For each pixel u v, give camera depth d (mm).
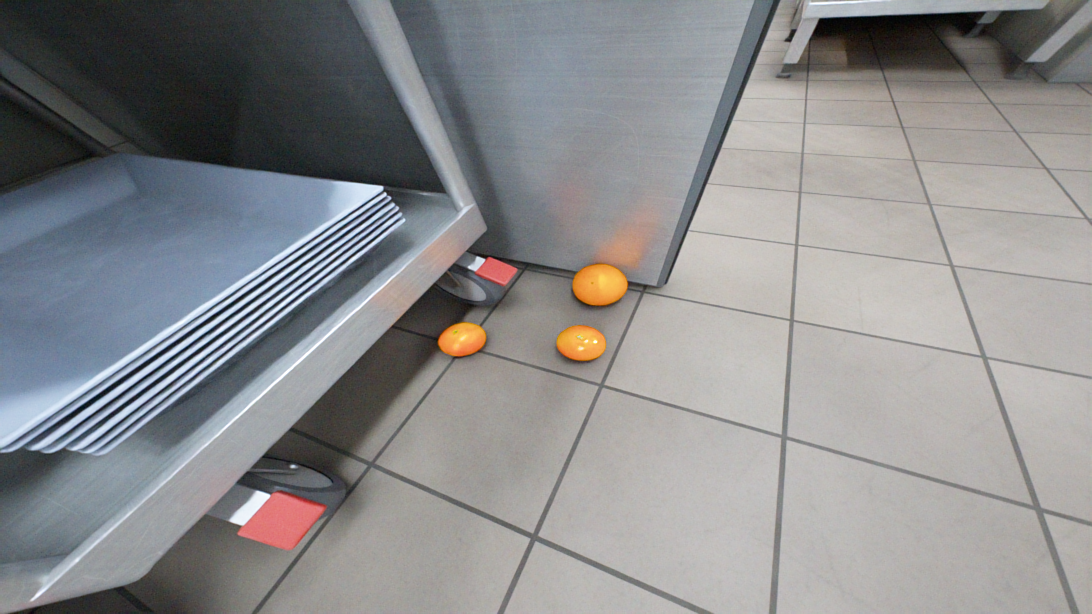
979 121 747
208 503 209
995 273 461
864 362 391
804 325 432
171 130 529
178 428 219
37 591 154
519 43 248
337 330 250
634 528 304
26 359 205
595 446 355
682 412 371
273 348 258
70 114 542
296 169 511
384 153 411
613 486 328
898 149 698
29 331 236
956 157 659
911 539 282
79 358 214
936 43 1127
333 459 370
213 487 208
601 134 293
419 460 361
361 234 265
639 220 372
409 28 265
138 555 184
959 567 268
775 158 718
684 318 456
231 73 373
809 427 349
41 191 339
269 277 221
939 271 472
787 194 627
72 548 177
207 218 324
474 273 409
